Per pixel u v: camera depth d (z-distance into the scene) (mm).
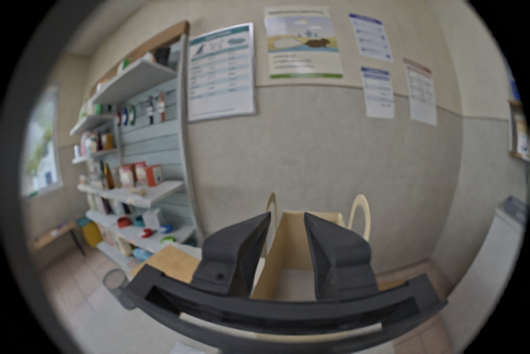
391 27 456
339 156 769
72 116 944
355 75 637
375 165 739
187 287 52
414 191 712
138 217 1015
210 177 932
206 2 613
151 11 653
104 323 115
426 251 778
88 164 1287
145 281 50
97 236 1199
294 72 698
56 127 695
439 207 677
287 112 762
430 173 654
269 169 855
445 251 589
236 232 85
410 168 689
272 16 610
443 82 446
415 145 647
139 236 827
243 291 74
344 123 721
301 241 386
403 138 660
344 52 610
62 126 800
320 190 834
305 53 656
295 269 418
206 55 732
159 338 160
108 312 156
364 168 756
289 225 384
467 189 459
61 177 860
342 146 753
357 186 788
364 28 521
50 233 492
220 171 910
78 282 513
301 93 723
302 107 742
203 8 633
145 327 174
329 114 725
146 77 645
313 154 793
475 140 345
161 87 817
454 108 465
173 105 835
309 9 554
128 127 948
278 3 571
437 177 642
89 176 946
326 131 750
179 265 421
